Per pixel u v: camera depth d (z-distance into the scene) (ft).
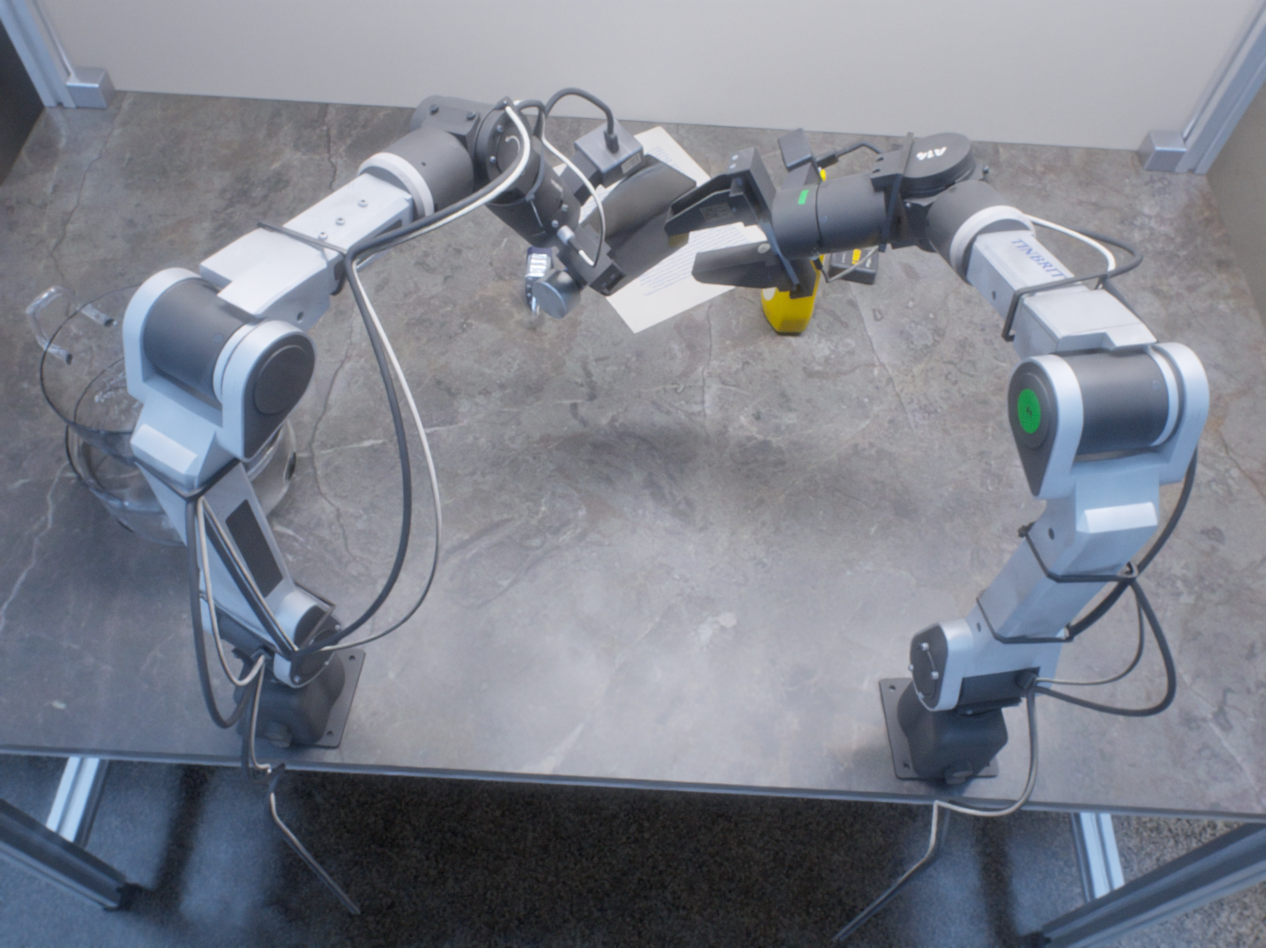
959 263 2.388
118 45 4.276
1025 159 4.431
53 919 5.126
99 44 4.276
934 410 3.680
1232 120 4.186
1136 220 4.250
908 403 3.693
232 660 3.078
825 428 3.620
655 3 4.017
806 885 5.342
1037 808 3.108
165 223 4.042
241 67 4.338
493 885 5.286
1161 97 4.264
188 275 2.028
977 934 5.243
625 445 3.550
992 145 4.473
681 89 4.333
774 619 3.214
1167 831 5.558
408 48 4.228
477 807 5.496
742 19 4.057
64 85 4.295
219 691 3.025
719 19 4.061
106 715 2.974
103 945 5.071
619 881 5.319
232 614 2.591
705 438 3.578
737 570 3.303
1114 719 3.077
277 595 2.495
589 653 3.131
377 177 2.269
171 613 3.152
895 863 5.417
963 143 2.533
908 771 2.955
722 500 3.444
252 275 1.997
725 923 5.228
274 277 2.002
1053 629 2.410
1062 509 2.065
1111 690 3.127
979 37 4.076
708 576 3.288
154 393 2.037
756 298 3.940
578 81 4.323
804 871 5.379
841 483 3.497
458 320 3.827
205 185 4.164
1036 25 4.023
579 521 3.380
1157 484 2.030
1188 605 3.293
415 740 2.967
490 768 2.931
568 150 4.357
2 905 5.152
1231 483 3.555
